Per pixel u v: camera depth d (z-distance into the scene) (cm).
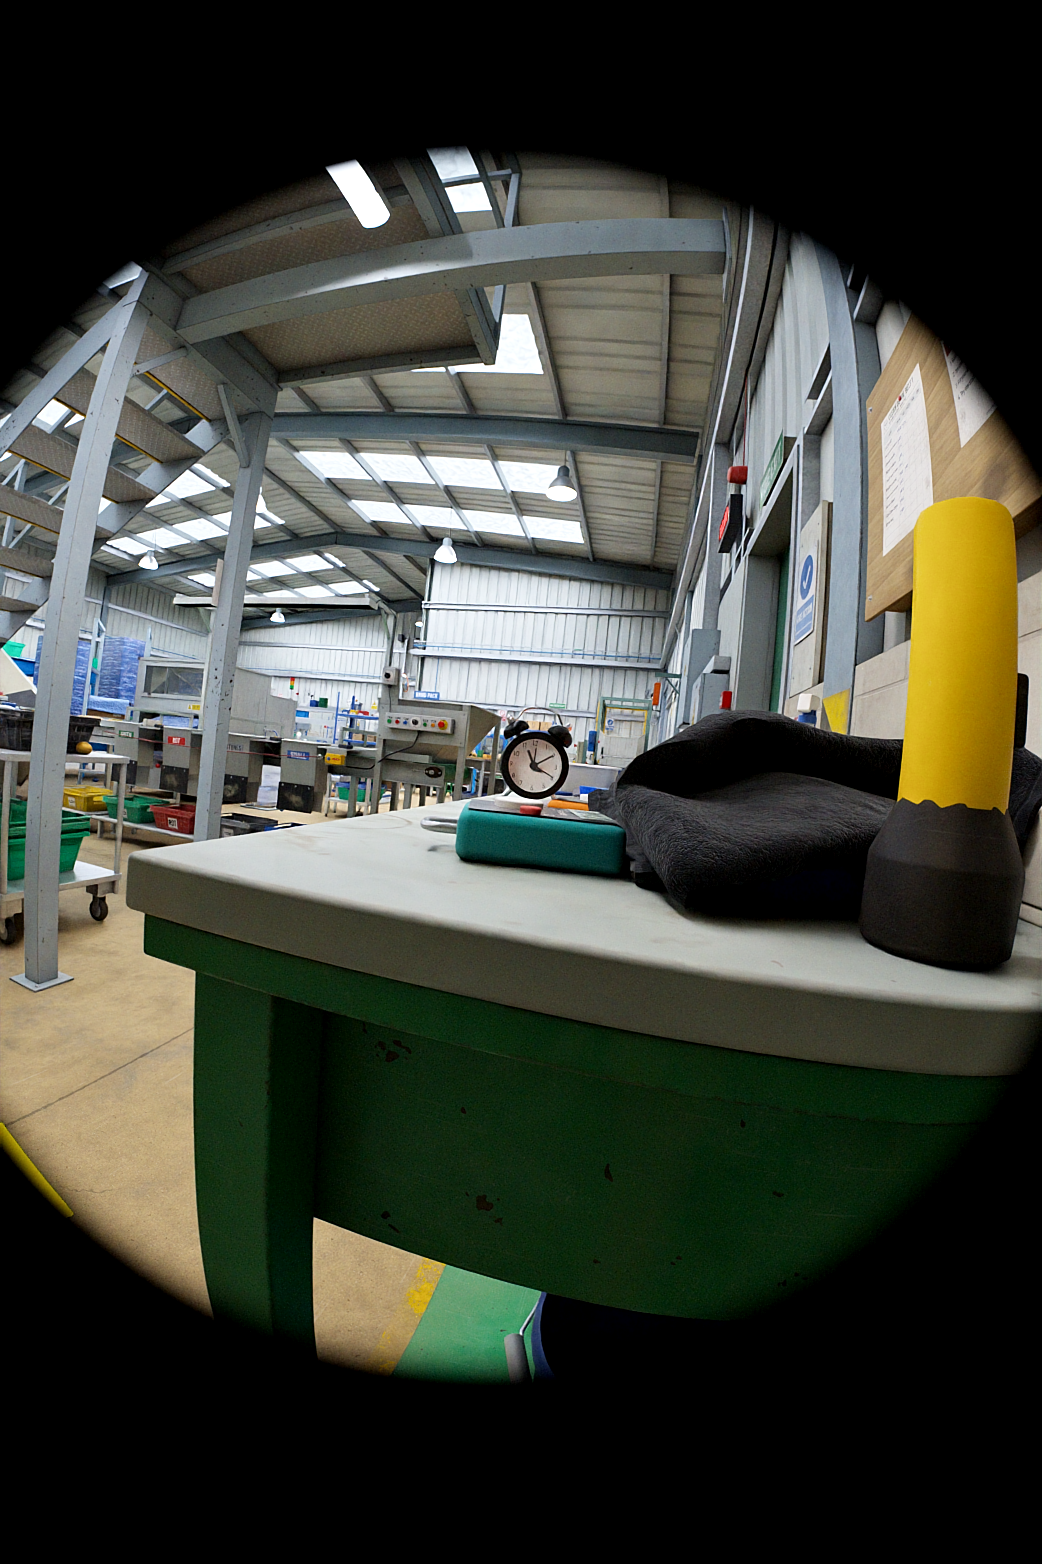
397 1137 22.0
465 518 1155.4
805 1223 17.7
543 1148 20.4
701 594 558.2
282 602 389.4
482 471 946.2
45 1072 116.4
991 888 13.9
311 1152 22.0
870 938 16.5
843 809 20.1
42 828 156.8
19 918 207.2
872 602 102.7
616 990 14.2
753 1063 13.7
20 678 523.9
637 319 514.3
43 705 156.1
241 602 234.9
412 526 1291.6
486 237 142.1
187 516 1290.7
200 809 231.7
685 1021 13.7
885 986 12.8
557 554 1263.0
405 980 15.8
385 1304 75.1
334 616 2067.3
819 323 158.9
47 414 825.3
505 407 731.8
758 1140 18.3
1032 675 54.4
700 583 581.8
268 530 1401.2
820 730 23.0
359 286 153.6
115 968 181.3
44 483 988.5
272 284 161.6
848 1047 12.6
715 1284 18.5
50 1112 102.9
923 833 15.4
